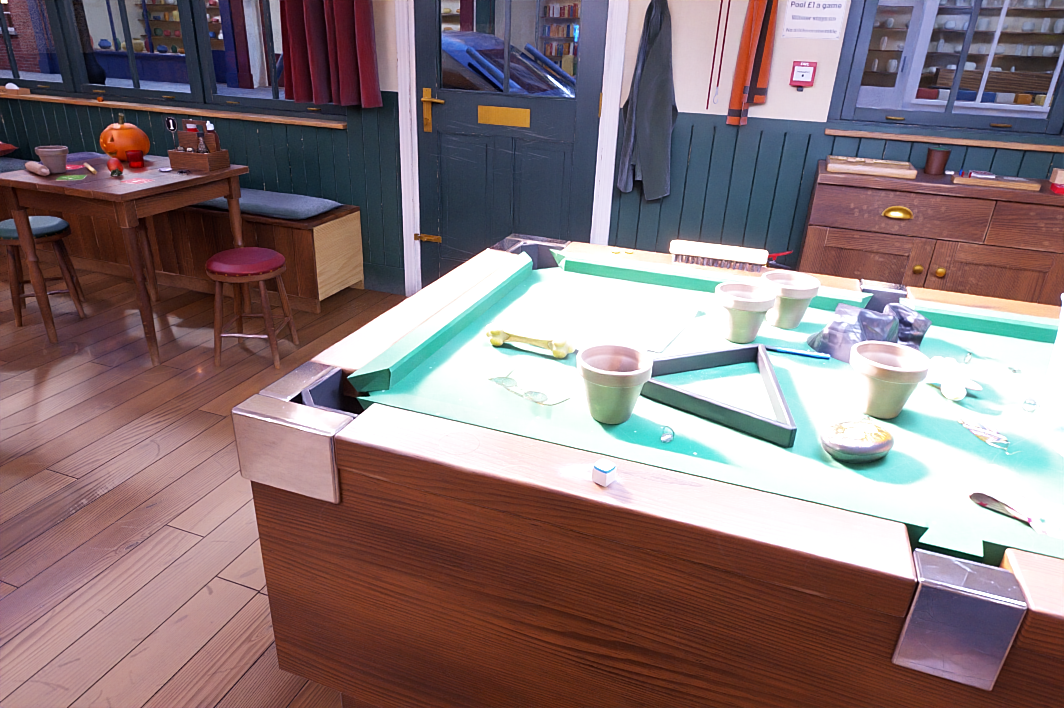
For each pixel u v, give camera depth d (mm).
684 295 1637
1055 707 738
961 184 2446
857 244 2619
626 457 923
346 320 3474
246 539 1974
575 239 3367
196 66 3848
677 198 3123
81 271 3995
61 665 1569
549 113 3182
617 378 1016
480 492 891
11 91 4268
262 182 3884
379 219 3708
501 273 1610
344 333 3325
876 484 957
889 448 996
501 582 952
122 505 2091
